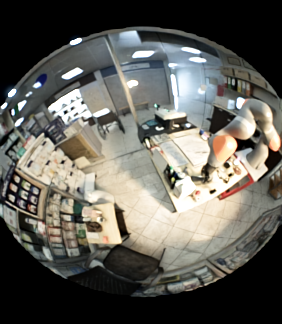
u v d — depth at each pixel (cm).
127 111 415.1
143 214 114.1
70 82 191.4
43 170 70.5
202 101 414.7
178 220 98.4
